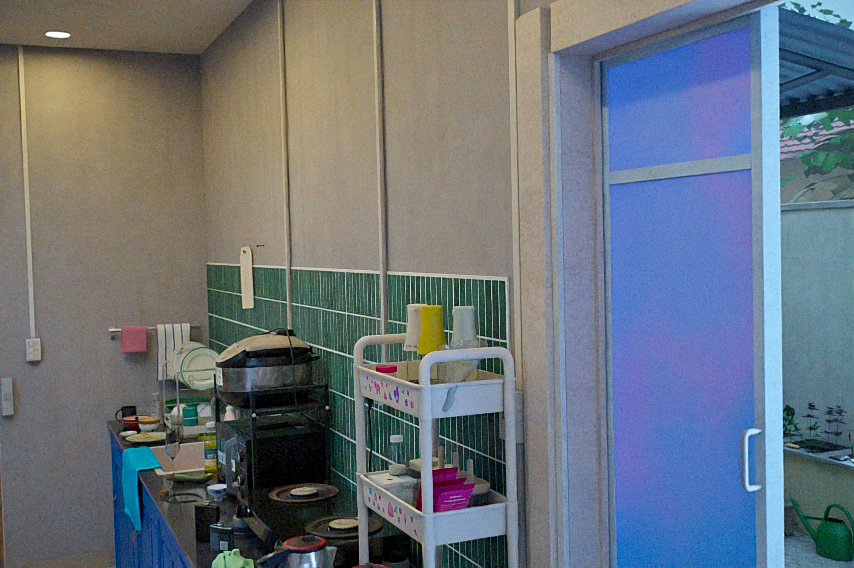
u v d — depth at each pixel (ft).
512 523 7.294
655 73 6.391
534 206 7.041
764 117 5.505
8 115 17.638
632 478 6.809
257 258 15.300
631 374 6.770
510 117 7.415
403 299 9.643
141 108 18.560
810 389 21.059
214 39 17.626
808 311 21.022
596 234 6.961
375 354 10.447
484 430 8.097
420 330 7.963
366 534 8.363
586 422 7.013
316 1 11.957
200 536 10.661
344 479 11.616
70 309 18.149
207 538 10.626
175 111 18.814
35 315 17.910
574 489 6.988
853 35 8.386
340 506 10.375
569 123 6.889
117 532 17.115
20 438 17.865
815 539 18.454
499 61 7.653
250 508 10.389
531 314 7.144
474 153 8.122
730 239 5.792
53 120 17.943
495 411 7.287
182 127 18.876
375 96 10.007
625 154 6.733
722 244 5.858
